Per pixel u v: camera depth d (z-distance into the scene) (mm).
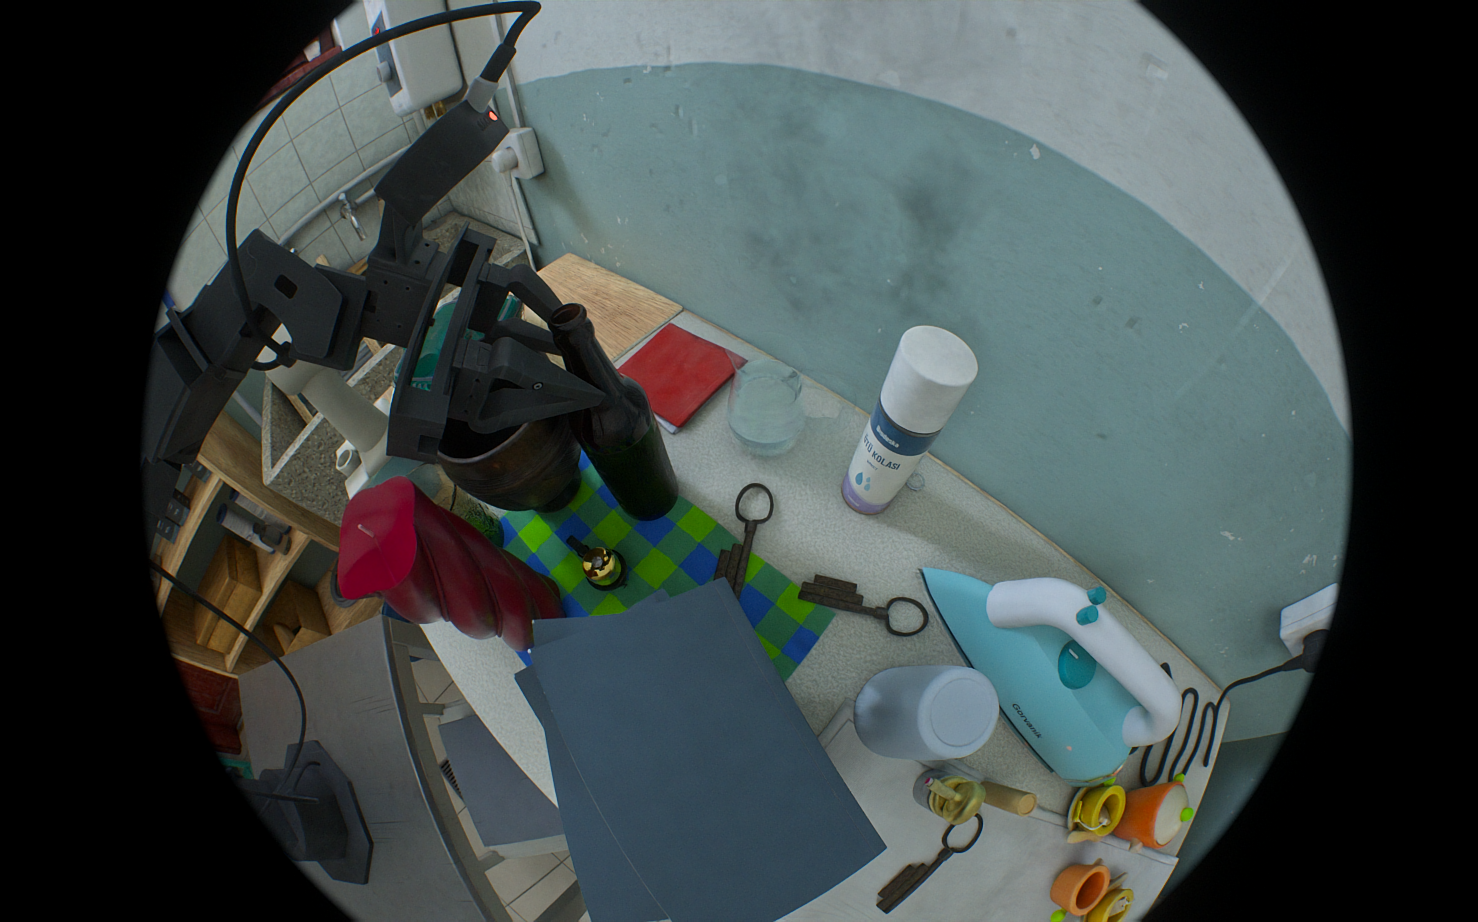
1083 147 133
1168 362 175
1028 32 99
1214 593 215
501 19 259
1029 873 181
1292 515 116
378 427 298
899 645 316
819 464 406
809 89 217
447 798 271
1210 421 165
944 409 235
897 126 205
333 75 290
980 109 160
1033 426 304
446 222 826
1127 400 218
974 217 222
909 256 281
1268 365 105
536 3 63
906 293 309
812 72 204
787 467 404
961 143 187
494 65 78
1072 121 126
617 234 511
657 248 480
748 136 282
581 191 482
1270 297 84
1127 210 139
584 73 302
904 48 155
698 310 525
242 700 215
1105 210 151
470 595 195
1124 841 167
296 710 246
